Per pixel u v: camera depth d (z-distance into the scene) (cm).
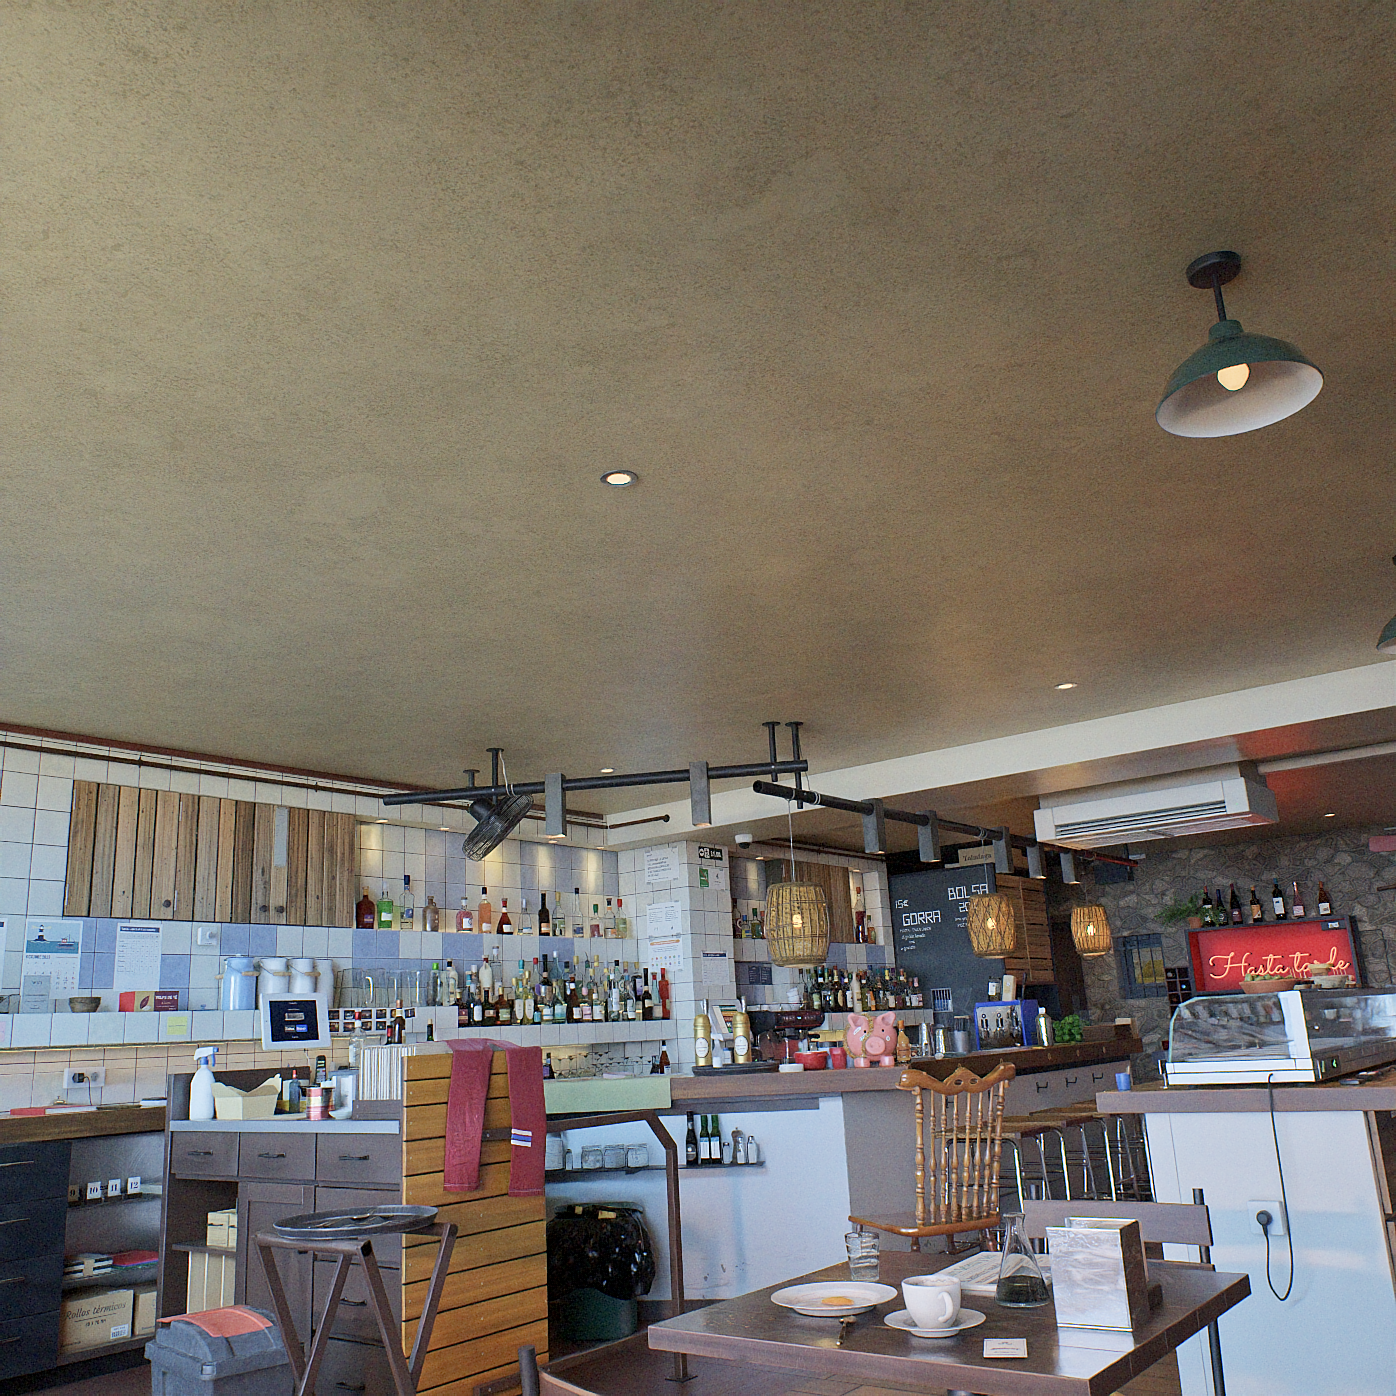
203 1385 309.5
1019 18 183.2
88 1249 521.5
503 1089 404.9
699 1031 607.1
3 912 511.4
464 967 698.2
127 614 407.0
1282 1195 332.9
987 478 339.8
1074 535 383.5
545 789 606.4
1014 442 319.3
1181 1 181.5
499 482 326.3
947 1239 499.8
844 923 963.9
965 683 545.4
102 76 184.5
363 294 242.0
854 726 612.7
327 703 523.0
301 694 508.0
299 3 173.7
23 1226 464.9
